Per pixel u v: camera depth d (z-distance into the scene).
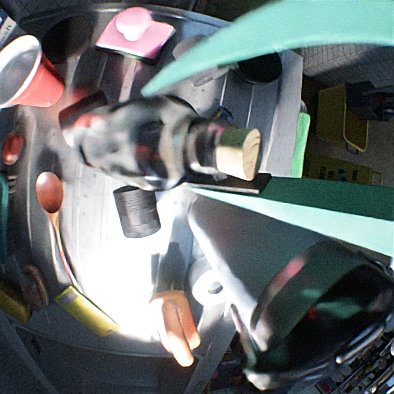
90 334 0.303
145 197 0.223
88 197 0.255
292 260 0.092
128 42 0.199
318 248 0.090
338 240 0.512
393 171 1.702
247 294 0.103
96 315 0.289
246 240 0.130
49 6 0.234
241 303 0.108
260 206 0.060
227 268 0.134
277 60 0.244
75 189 0.246
